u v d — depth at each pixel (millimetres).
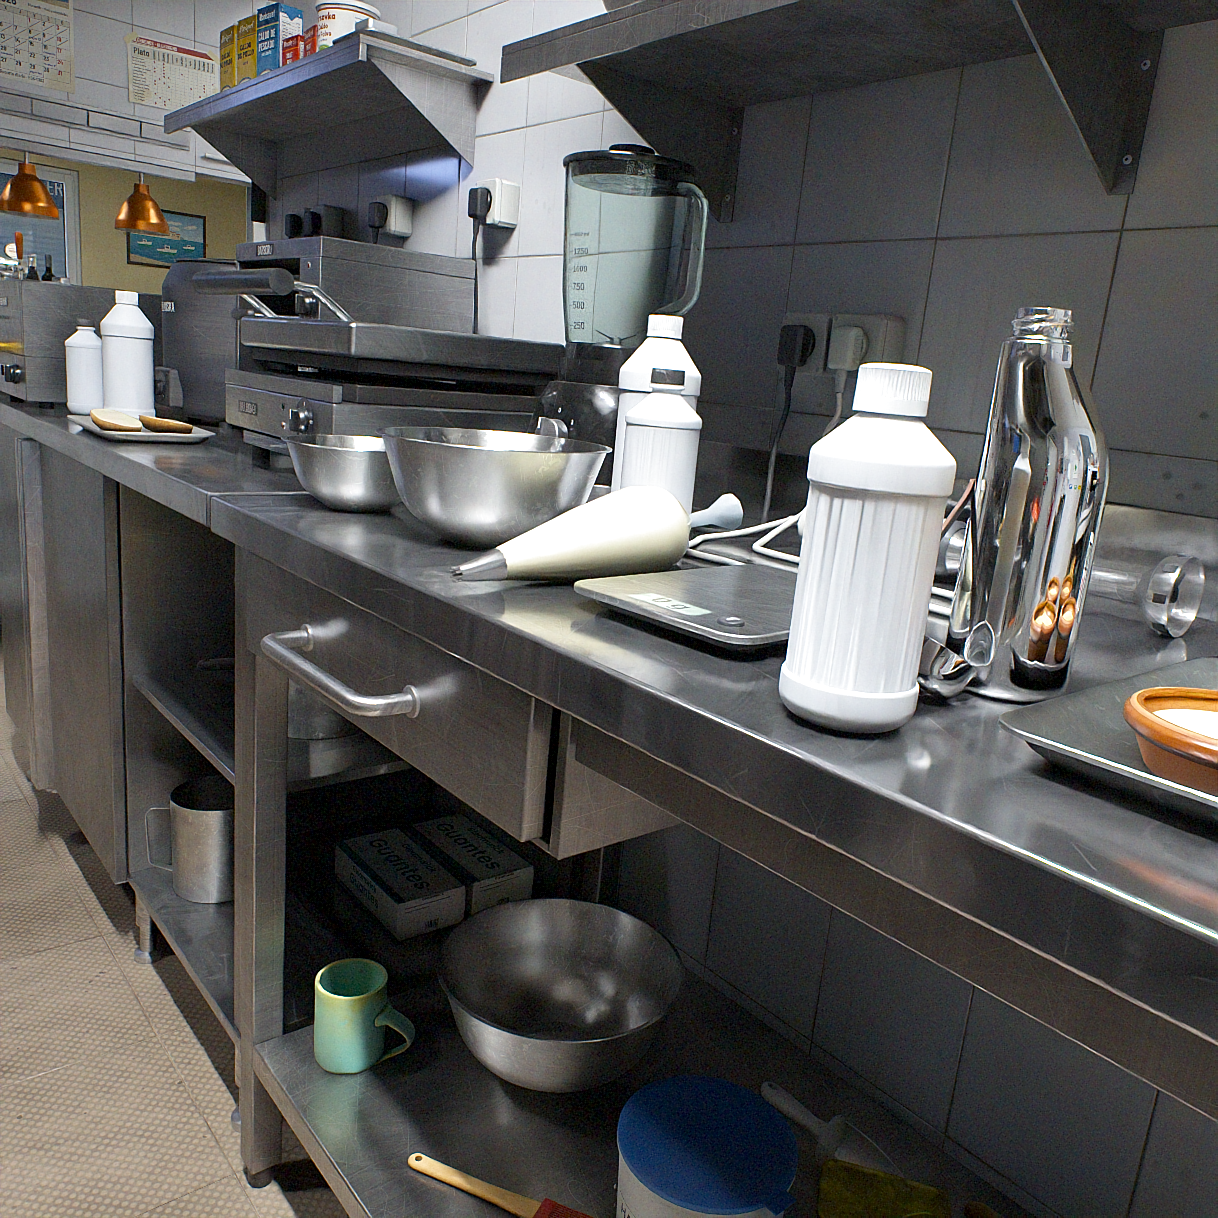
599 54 1032
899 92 1113
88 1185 1267
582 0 1505
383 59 1614
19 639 2144
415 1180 1043
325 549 873
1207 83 882
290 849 1801
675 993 1199
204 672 1640
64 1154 1310
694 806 584
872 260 1157
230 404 1445
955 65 1049
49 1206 1231
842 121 1173
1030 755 507
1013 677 584
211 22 3490
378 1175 1045
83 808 1800
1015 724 498
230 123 2210
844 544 489
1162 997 360
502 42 1667
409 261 1590
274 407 1323
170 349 1873
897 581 488
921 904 471
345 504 1049
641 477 898
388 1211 1002
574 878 1626
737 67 1122
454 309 1659
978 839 412
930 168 1092
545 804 771
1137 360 945
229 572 1663
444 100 1694
